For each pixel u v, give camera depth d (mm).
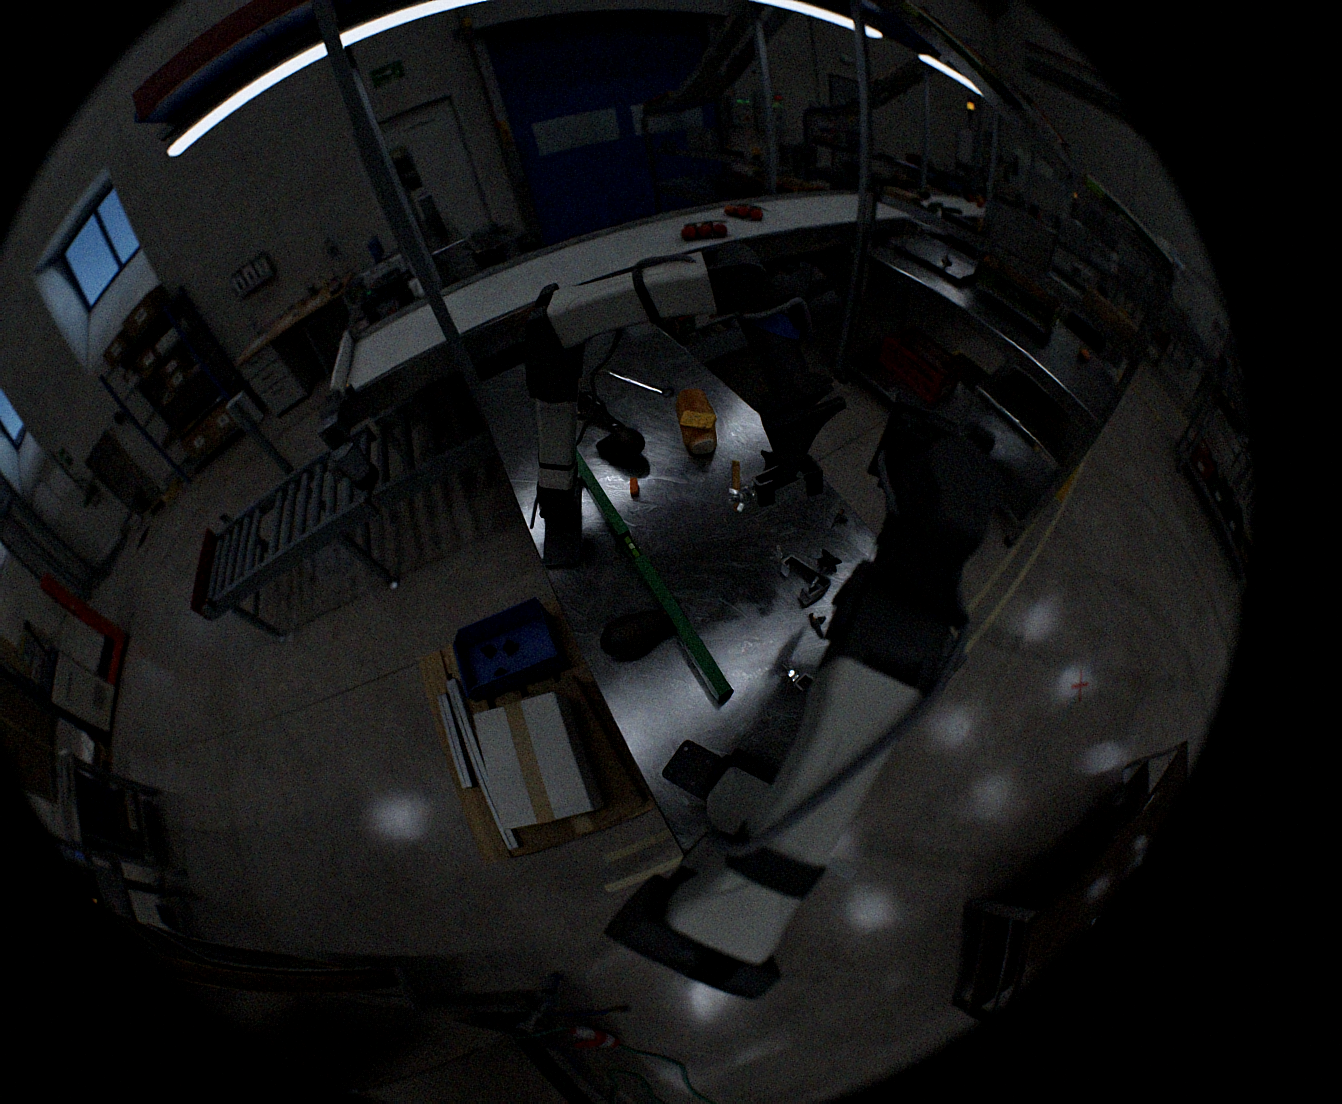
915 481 204
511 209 3434
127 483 2805
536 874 952
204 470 3138
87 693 1099
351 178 2493
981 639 1074
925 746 932
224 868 796
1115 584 858
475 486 2047
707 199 2219
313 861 943
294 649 1628
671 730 553
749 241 1271
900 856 716
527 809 788
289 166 2073
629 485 847
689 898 136
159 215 1488
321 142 2077
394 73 1893
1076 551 1068
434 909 856
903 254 1380
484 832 959
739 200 1647
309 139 1990
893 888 644
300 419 3027
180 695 1493
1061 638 902
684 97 1764
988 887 449
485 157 2922
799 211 1546
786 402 433
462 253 2196
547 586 1636
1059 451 921
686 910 129
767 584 664
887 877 683
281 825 1039
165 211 1513
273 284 2779
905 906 574
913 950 419
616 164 3383
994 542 1277
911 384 1700
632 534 777
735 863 142
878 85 1522
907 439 270
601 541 780
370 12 406
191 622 1859
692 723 553
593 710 1083
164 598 2078
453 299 1433
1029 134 363
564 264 1417
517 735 912
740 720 540
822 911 682
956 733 911
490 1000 580
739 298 379
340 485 2305
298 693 1473
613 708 590
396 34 1570
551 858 987
